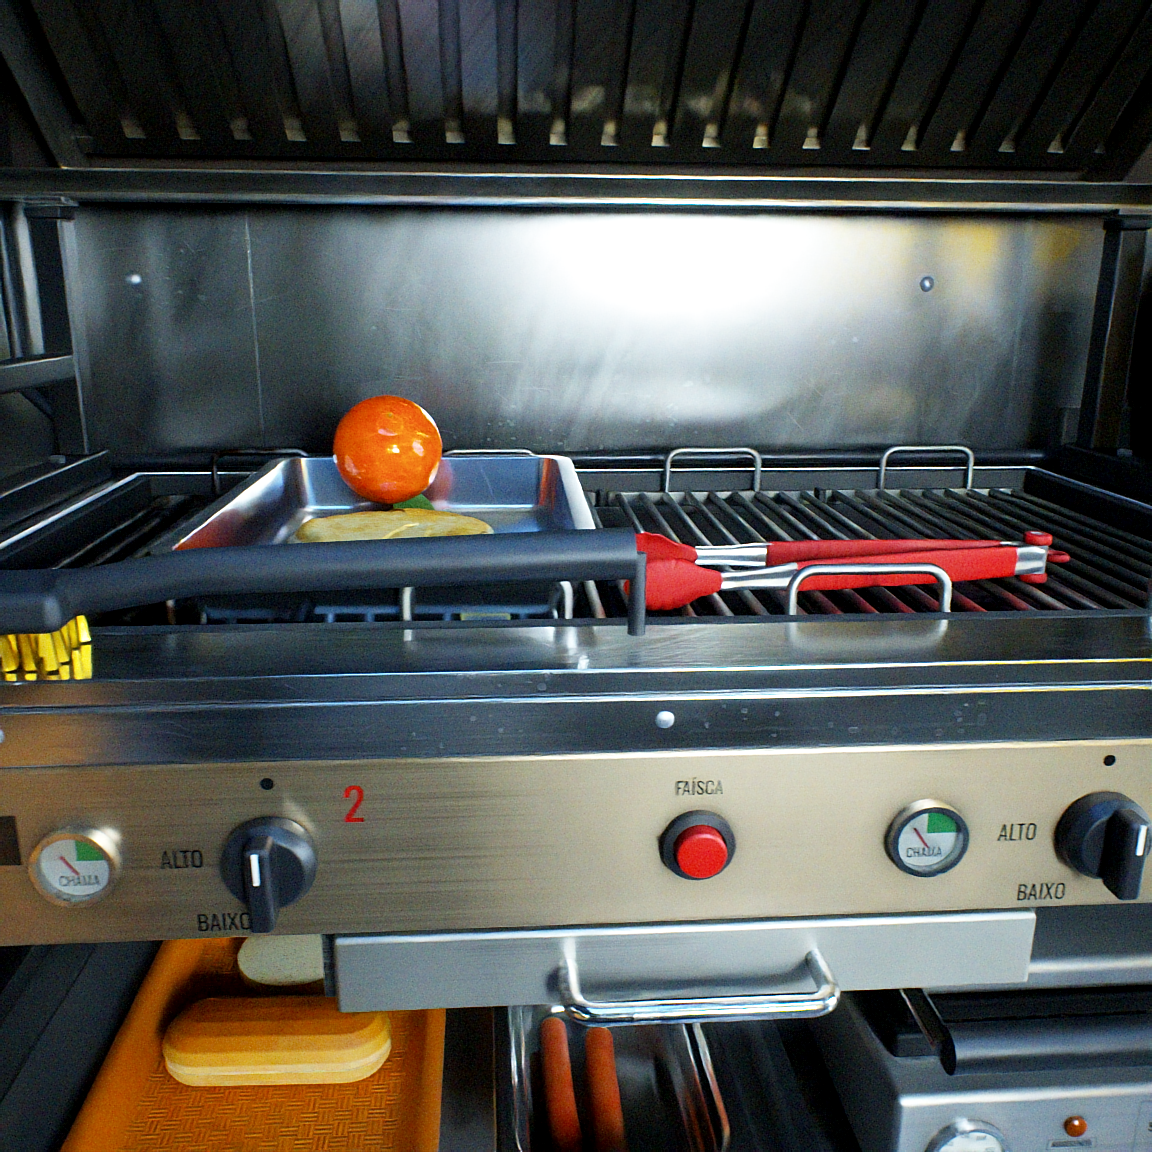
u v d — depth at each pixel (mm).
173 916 473
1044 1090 610
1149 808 495
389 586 450
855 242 926
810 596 614
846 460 952
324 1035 762
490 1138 729
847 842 488
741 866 487
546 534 454
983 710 459
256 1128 732
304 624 499
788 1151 701
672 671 443
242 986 881
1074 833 482
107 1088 741
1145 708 464
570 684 441
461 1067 795
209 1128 732
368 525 606
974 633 489
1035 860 498
